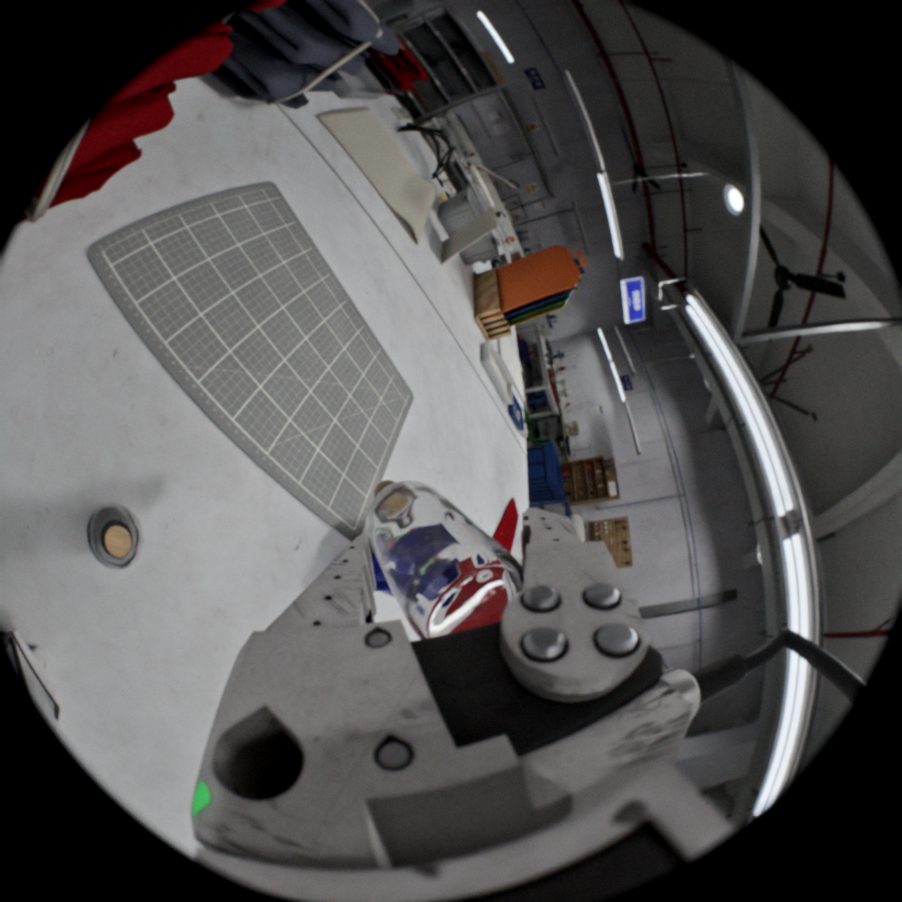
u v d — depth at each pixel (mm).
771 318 1440
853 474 1289
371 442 430
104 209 95
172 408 192
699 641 3392
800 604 424
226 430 238
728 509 4147
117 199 104
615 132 3065
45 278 63
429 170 973
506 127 3497
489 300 1040
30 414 71
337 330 397
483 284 1107
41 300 65
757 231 477
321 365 362
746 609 3142
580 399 6933
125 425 152
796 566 517
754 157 271
